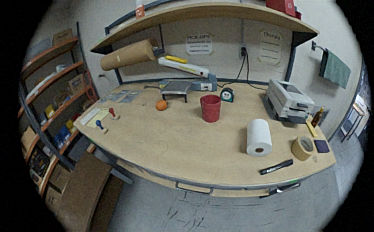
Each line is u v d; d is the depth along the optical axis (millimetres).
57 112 555
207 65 767
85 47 799
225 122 434
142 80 956
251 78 741
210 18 544
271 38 508
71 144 926
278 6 239
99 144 353
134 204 688
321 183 386
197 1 475
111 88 1157
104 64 649
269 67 644
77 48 811
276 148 291
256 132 279
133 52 556
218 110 411
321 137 245
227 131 393
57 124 717
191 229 518
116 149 338
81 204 248
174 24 611
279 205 516
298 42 383
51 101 587
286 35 446
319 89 540
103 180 533
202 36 637
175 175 266
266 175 225
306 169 180
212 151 328
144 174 842
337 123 536
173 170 280
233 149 324
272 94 463
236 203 694
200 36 639
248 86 715
